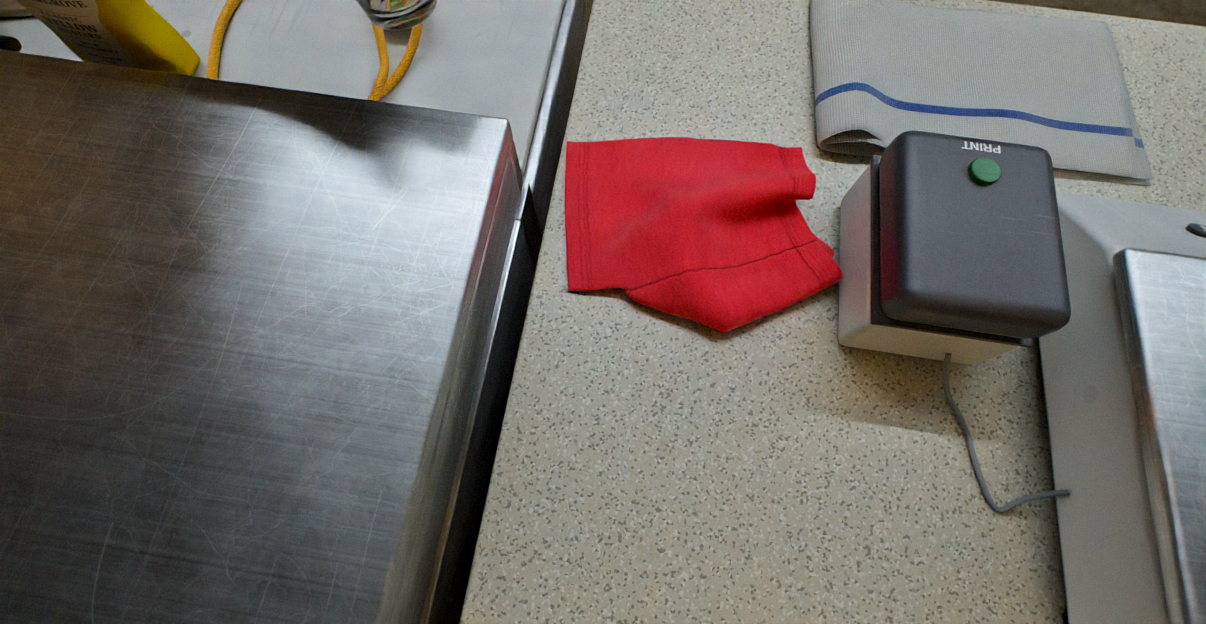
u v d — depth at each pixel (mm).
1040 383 420
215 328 335
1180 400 310
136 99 390
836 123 467
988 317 333
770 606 369
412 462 310
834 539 383
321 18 535
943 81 500
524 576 374
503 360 472
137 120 384
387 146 379
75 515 300
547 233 458
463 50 523
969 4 544
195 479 307
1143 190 476
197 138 380
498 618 365
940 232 343
